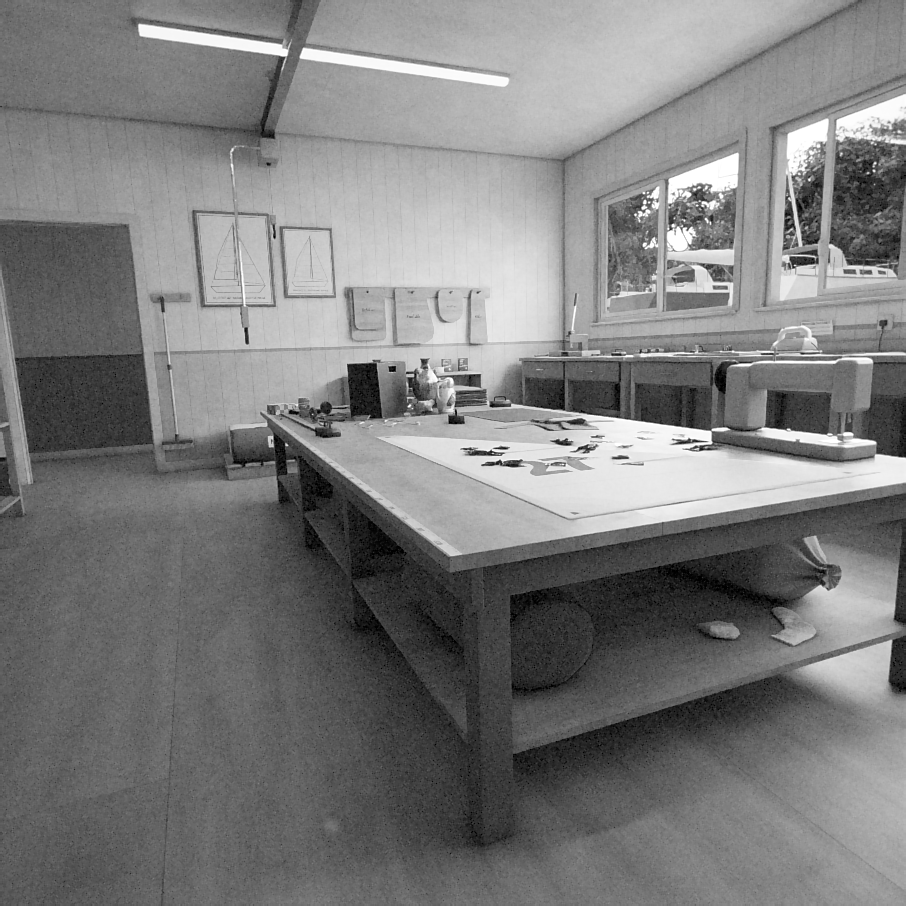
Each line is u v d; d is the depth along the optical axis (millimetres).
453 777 1446
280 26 3719
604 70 4458
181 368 5466
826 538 3086
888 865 1165
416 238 6088
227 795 1411
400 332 6106
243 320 5159
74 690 1887
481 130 5590
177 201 5270
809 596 1926
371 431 2863
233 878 1185
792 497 1406
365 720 1683
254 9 3528
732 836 1246
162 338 5376
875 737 1539
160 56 4035
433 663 1590
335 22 3694
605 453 2061
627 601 1935
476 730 1215
